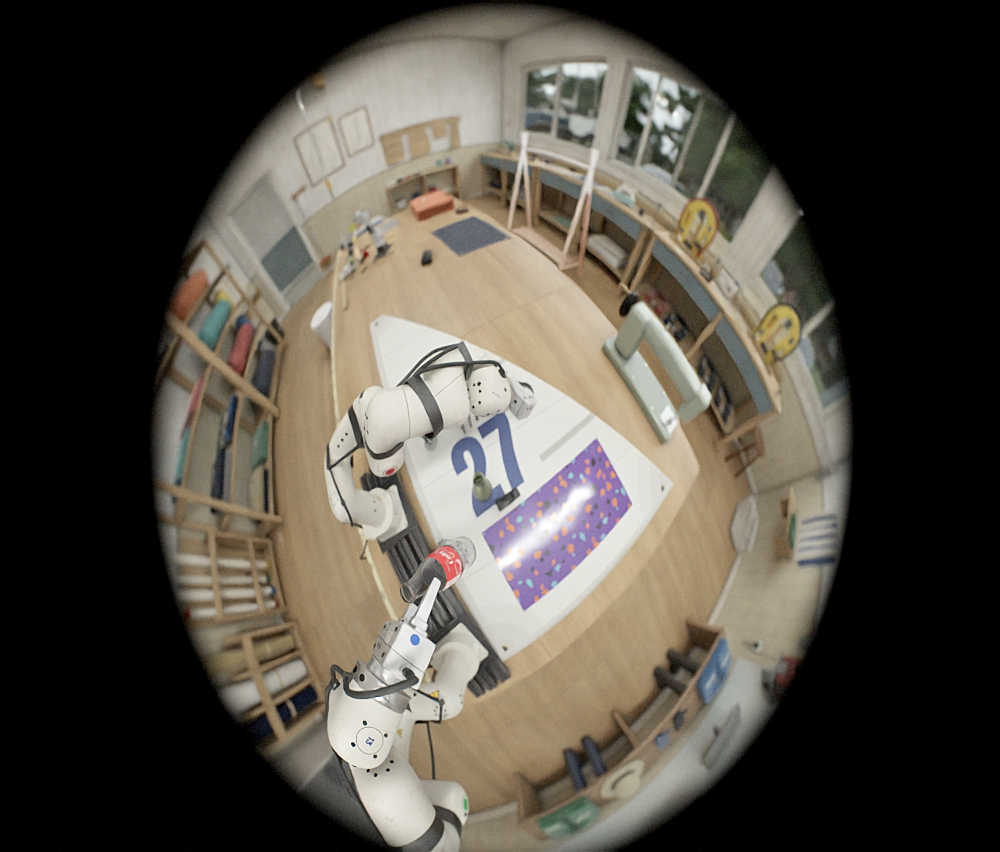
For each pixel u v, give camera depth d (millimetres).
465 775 581
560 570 622
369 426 277
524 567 627
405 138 1436
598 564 623
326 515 1214
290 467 1312
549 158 1815
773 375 697
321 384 1583
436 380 348
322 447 1382
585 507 684
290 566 1031
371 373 852
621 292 1874
